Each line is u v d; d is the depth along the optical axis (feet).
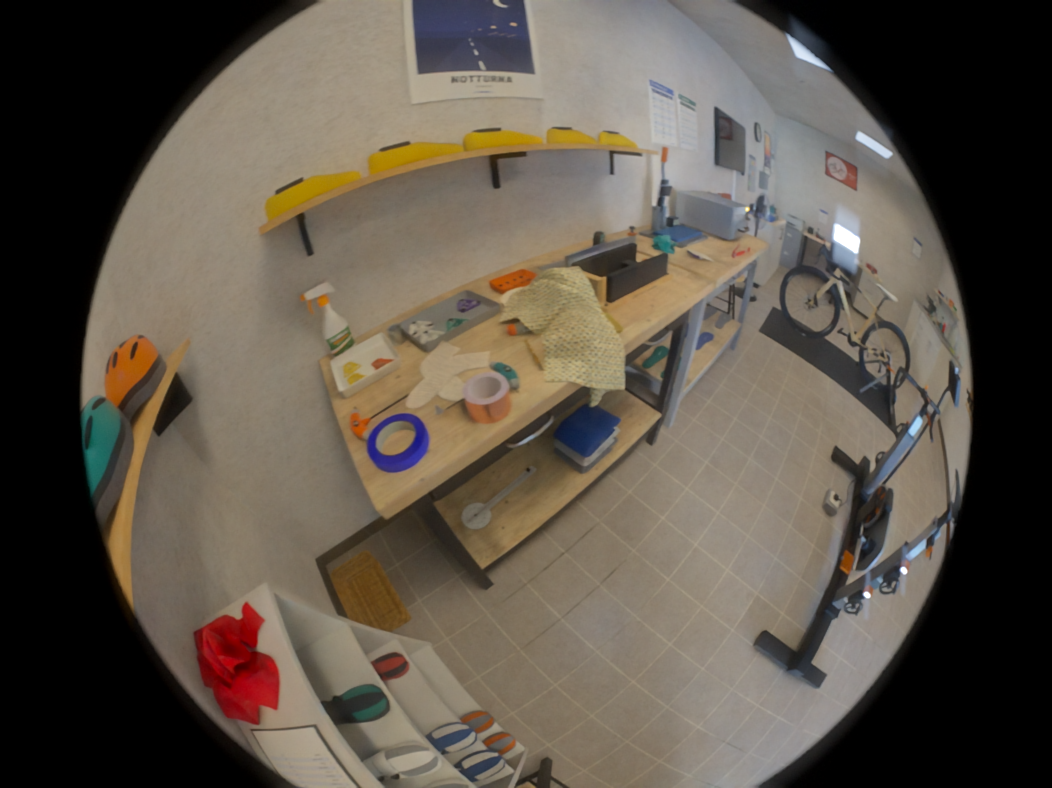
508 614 3.505
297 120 1.261
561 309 2.444
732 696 1.992
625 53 2.421
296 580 2.793
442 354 2.442
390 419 1.896
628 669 2.752
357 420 1.945
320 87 1.155
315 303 2.429
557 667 2.912
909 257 4.291
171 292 1.180
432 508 2.145
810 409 5.195
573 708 2.447
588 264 2.872
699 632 2.900
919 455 3.039
